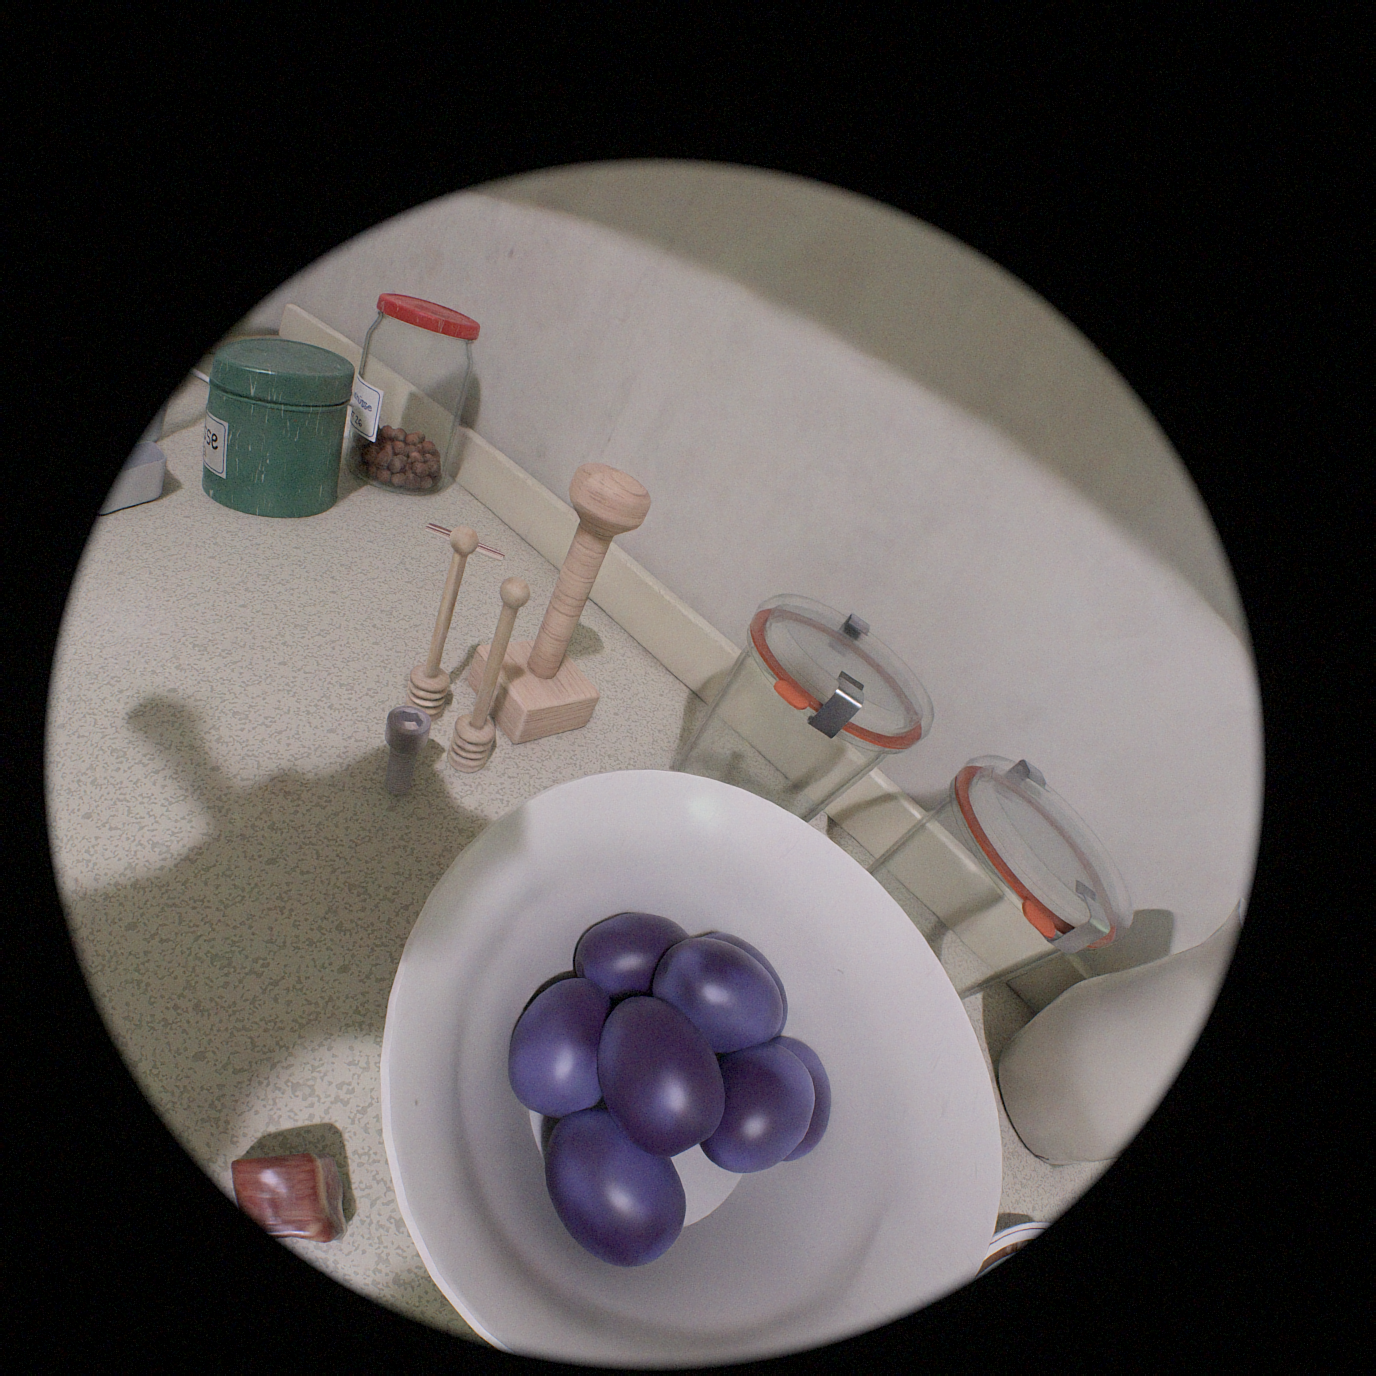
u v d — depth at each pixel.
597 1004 0.168
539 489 0.445
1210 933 0.271
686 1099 0.136
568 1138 0.141
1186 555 0.228
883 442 0.300
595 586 0.445
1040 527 0.269
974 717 0.325
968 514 0.288
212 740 0.219
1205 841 0.263
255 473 0.315
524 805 0.165
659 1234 0.129
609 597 0.440
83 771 0.180
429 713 0.278
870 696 0.360
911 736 0.264
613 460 0.412
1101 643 0.270
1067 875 0.320
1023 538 0.276
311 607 0.301
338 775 0.238
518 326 0.417
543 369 0.419
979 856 0.352
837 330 0.290
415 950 0.122
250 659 0.257
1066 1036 0.248
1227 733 0.241
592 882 0.206
